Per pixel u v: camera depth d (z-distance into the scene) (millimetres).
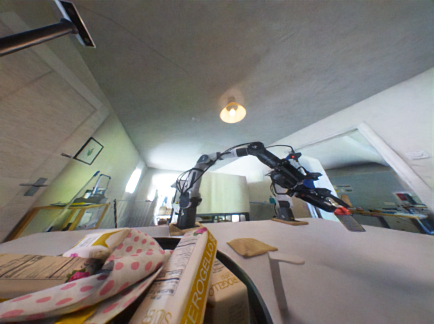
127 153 2411
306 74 1032
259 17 717
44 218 1023
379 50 850
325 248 319
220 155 497
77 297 72
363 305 148
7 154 567
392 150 1008
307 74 1031
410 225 2354
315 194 350
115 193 2355
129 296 80
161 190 4613
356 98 1252
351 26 739
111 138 1702
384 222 2721
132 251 143
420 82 974
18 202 621
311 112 1477
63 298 71
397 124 1027
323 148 2484
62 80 730
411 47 827
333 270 220
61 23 248
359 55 883
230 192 1696
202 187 1536
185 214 445
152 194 4420
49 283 97
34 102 624
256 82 1121
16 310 60
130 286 92
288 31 771
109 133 1622
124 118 1741
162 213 3919
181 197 470
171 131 2048
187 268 93
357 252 302
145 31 798
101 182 1752
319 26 744
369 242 381
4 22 500
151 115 1651
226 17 722
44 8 681
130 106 1495
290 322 124
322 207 296
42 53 626
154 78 1120
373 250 318
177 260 105
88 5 696
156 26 772
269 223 610
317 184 1786
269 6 674
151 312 70
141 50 905
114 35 824
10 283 90
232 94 1262
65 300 70
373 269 228
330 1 649
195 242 120
